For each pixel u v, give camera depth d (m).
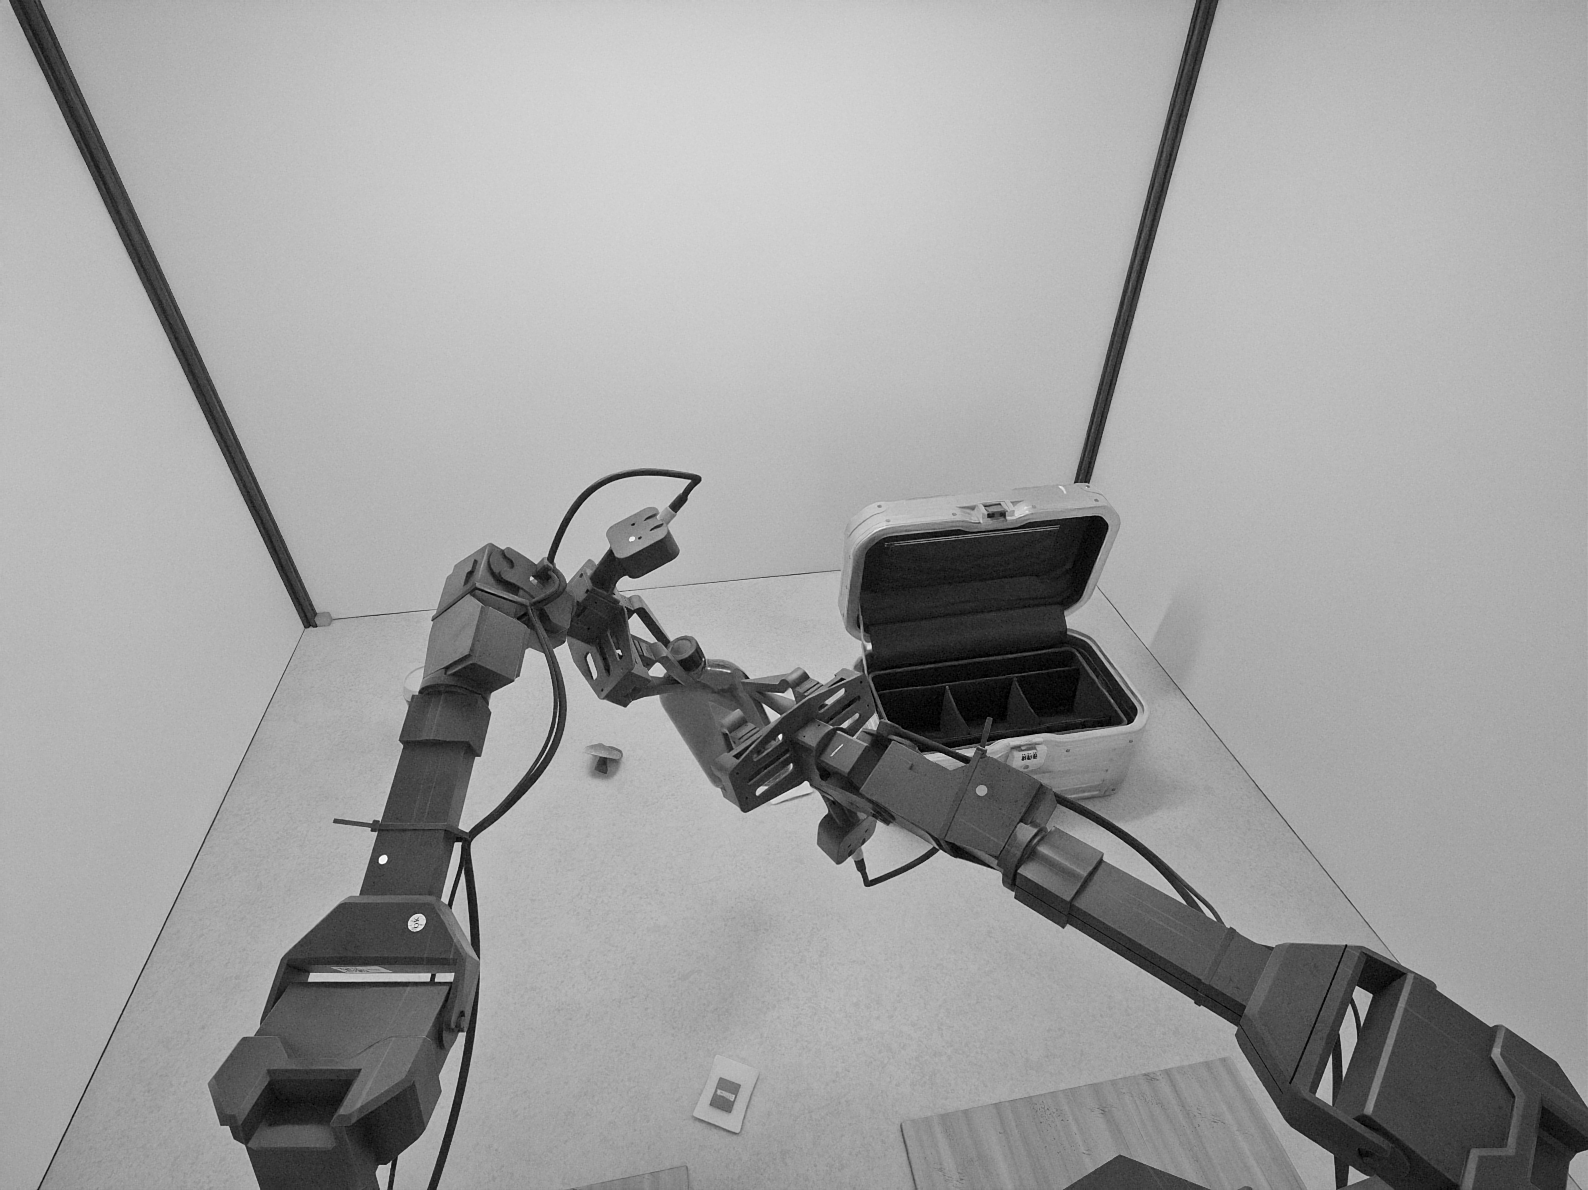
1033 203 1.140
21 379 0.787
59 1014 0.755
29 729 0.754
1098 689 1.082
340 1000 0.428
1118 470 1.338
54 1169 0.724
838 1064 0.800
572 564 1.368
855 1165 0.732
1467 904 0.802
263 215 0.987
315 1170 0.374
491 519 1.290
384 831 0.484
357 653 1.282
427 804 0.494
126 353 0.948
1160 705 1.204
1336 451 0.903
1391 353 0.823
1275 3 0.924
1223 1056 0.809
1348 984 0.409
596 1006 0.844
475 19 0.909
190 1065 0.795
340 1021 0.416
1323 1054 0.383
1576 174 0.646
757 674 1.251
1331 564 0.925
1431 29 0.750
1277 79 0.932
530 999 0.849
